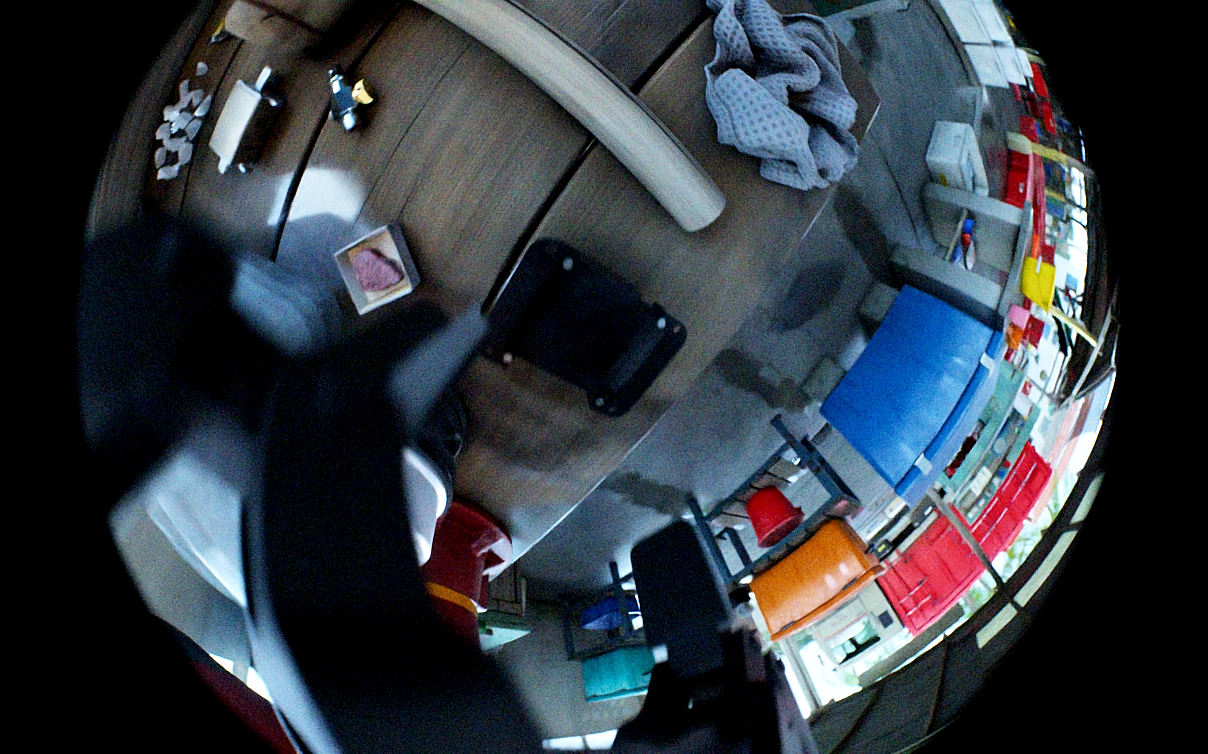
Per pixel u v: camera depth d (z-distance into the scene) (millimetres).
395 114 138
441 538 247
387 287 169
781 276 1093
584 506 1453
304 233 153
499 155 163
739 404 1328
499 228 182
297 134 123
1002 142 880
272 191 133
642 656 1277
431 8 89
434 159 157
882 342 1009
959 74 642
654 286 214
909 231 1110
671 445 1358
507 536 296
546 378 230
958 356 671
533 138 162
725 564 1207
